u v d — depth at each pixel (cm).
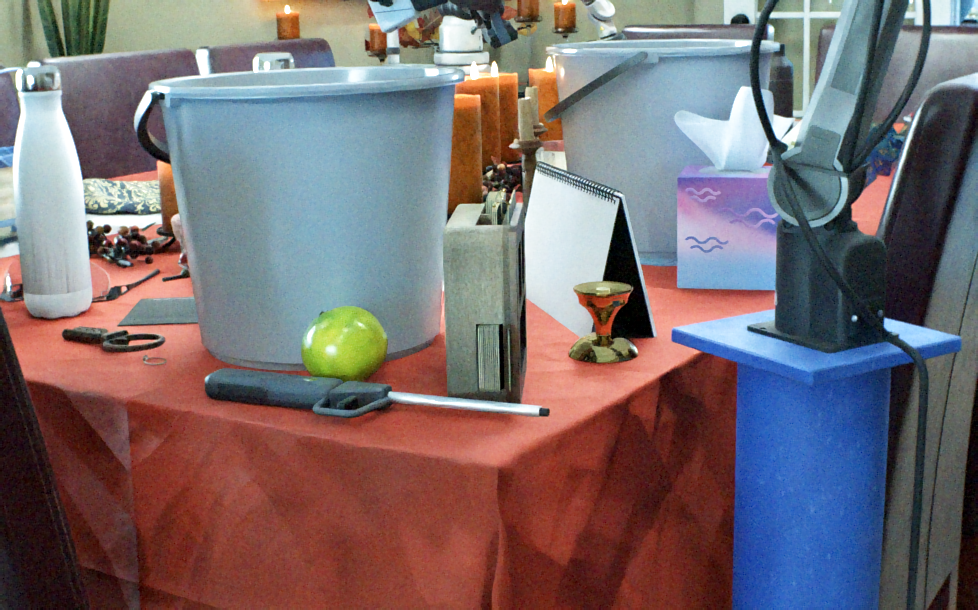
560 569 99.8
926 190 123.3
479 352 102.2
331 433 99.4
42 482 93.0
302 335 115.4
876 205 195.5
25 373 117.6
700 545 122.1
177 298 146.2
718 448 123.7
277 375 107.6
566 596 100.9
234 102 109.8
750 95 141.2
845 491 105.7
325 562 101.0
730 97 154.6
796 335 106.5
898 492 133.7
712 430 122.1
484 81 213.2
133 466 110.6
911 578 102.7
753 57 96.3
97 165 259.0
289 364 116.8
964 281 139.4
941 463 151.4
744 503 110.1
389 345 118.2
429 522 94.4
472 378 103.9
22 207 135.9
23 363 121.1
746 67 154.8
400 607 97.0
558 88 163.8
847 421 104.4
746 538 110.4
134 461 110.4
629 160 156.4
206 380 108.5
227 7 461.2
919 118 122.3
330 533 100.2
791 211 103.5
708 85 153.0
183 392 111.1
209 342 120.8
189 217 117.4
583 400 105.6
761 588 109.6
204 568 108.2
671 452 115.1
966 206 127.8
